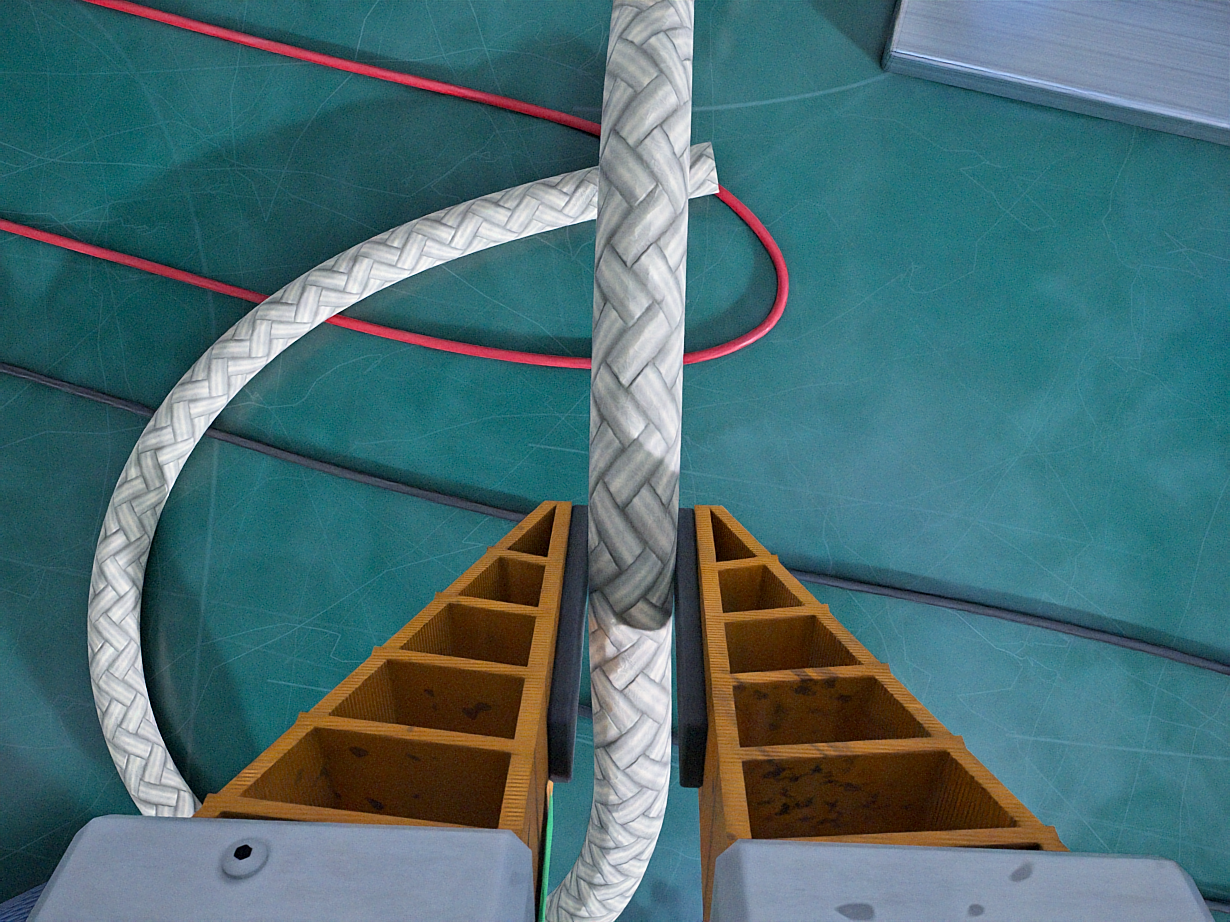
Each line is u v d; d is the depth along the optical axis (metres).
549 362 0.190
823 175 0.188
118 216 0.198
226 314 0.196
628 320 0.095
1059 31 0.178
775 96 0.189
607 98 0.100
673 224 0.096
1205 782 0.183
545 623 0.088
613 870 0.129
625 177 0.096
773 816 0.076
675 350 0.097
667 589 0.103
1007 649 0.185
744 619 0.089
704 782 0.086
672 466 0.098
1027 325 0.186
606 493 0.097
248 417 0.196
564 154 0.192
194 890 0.058
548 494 0.192
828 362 0.188
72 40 0.199
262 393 0.196
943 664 0.186
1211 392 0.183
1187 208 0.184
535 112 0.191
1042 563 0.185
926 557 0.187
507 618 0.091
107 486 0.198
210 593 0.196
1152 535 0.184
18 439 0.199
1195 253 0.184
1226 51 0.176
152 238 0.198
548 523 0.109
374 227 0.194
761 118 0.189
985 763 0.185
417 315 0.194
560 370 0.192
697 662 0.089
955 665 0.186
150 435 0.187
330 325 0.195
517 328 0.192
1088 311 0.185
